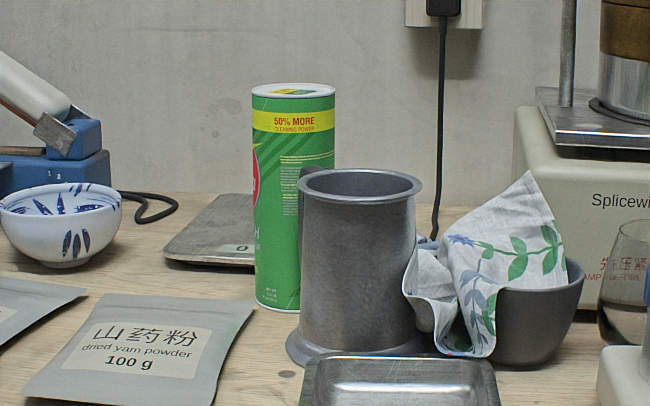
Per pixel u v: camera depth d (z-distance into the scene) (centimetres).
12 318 66.6
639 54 71.2
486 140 102.5
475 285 60.4
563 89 79.0
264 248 72.2
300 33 102.7
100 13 105.9
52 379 58.3
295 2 101.8
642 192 66.0
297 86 74.0
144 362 60.0
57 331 68.3
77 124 95.1
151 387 57.7
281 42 103.3
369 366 59.3
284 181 69.8
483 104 101.4
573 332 68.7
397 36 101.0
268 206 70.9
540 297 59.0
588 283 68.7
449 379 59.1
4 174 94.5
